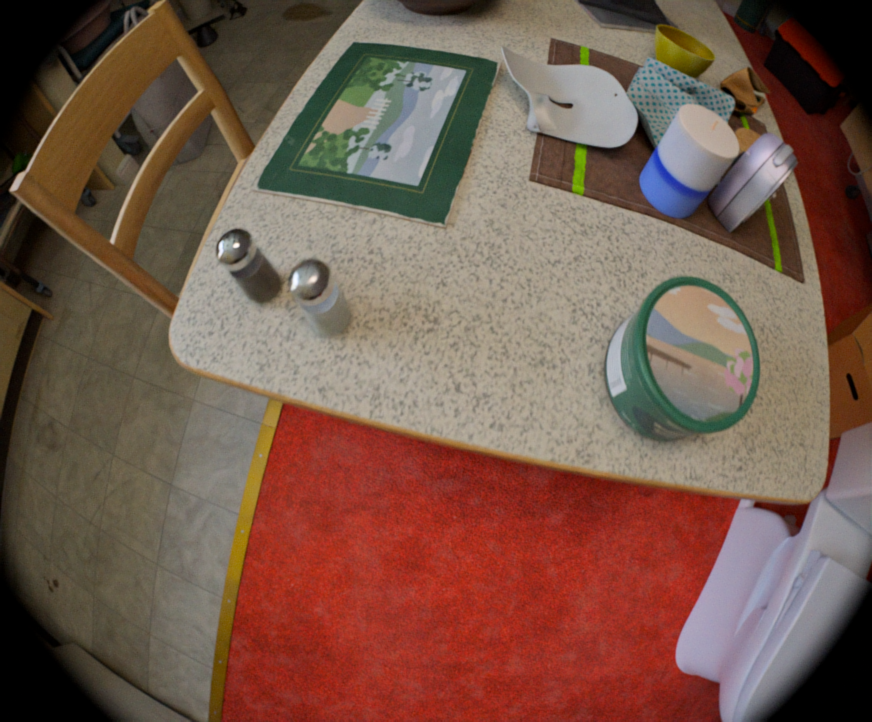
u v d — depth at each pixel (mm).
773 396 373
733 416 289
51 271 1222
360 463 1068
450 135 448
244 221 417
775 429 362
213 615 925
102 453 1038
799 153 1505
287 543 1002
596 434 362
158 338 1149
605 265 409
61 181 386
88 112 400
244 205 424
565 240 416
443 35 519
